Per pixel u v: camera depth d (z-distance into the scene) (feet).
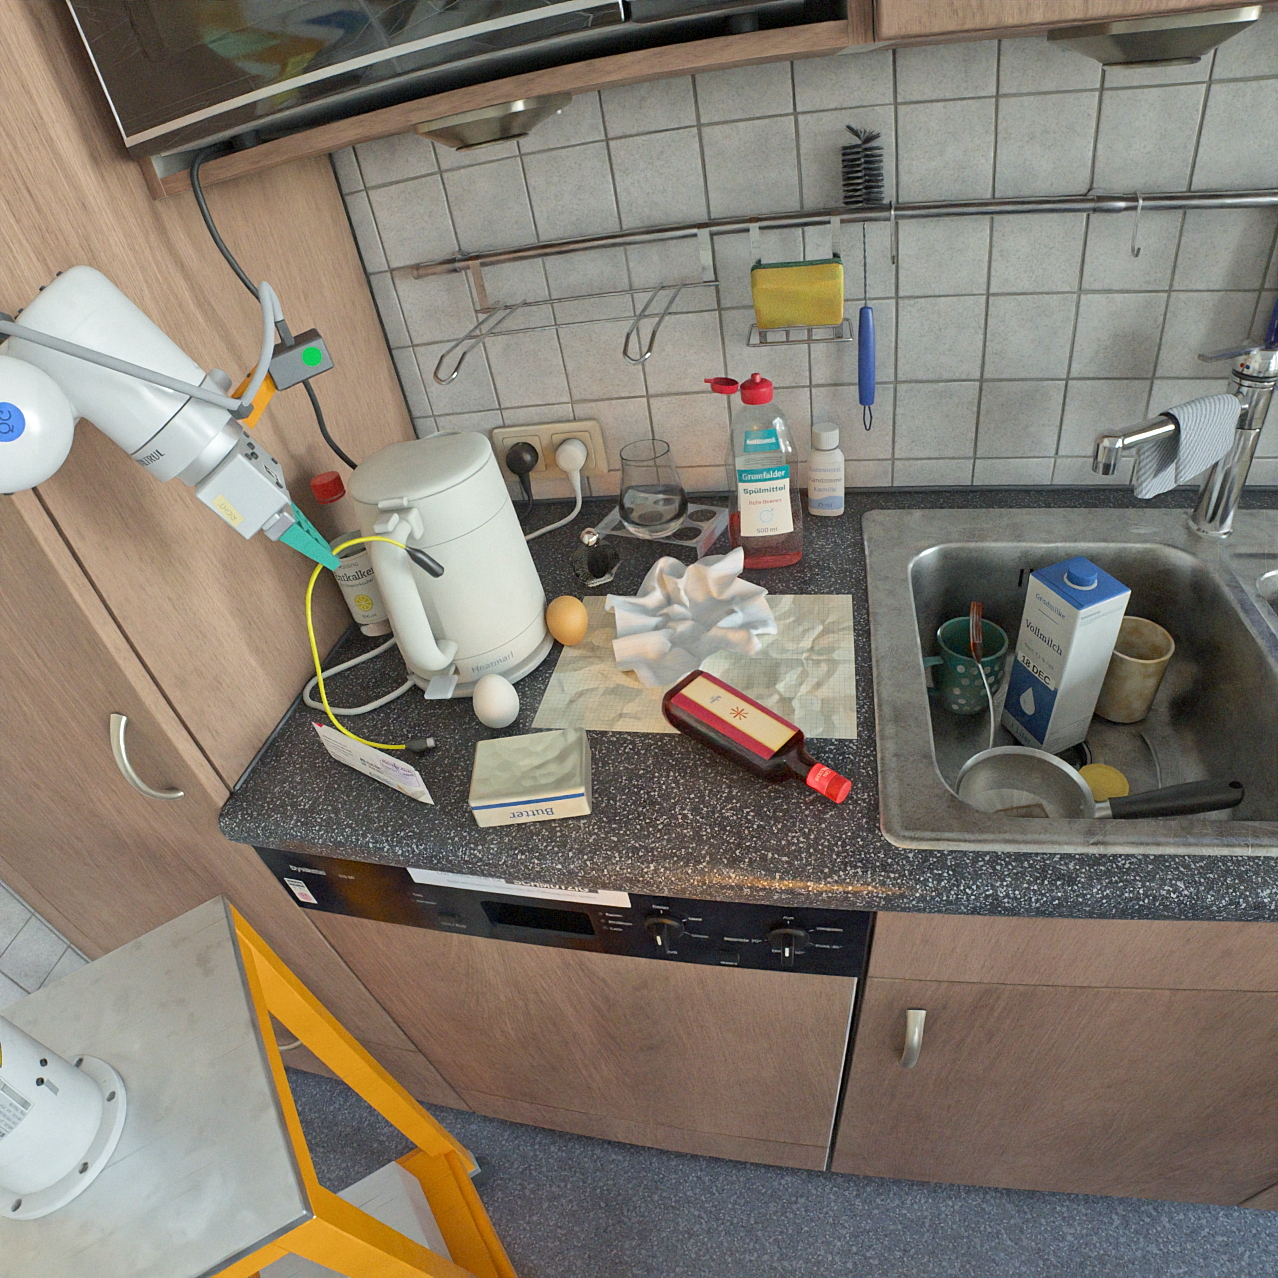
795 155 2.391
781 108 2.304
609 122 2.447
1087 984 1.913
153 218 1.936
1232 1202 2.874
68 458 1.743
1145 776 2.405
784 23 1.912
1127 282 2.368
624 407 3.151
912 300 2.611
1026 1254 3.200
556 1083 3.293
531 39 1.363
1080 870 1.628
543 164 2.585
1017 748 2.366
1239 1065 2.062
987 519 2.812
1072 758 2.610
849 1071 2.599
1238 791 1.947
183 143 1.634
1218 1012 1.887
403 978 2.849
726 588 2.563
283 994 2.434
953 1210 3.431
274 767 2.401
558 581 2.977
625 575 2.929
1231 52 1.879
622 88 2.365
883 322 2.688
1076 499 2.831
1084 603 2.150
